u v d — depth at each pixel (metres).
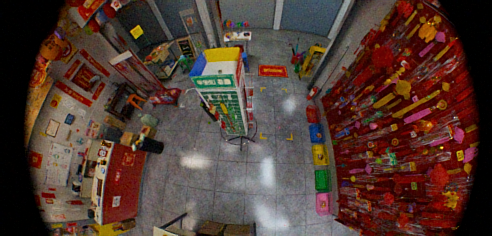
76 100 0.950
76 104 0.964
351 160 1.247
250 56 3.171
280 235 1.474
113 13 0.539
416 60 0.349
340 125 1.527
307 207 1.634
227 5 3.173
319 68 1.992
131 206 1.366
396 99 0.643
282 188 1.782
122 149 1.369
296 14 3.345
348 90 1.355
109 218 0.852
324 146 1.931
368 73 0.834
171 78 2.893
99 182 0.902
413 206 0.318
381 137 0.842
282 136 2.146
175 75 2.980
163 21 3.293
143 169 1.822
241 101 0.760
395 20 0.379
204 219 1.588
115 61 1.130
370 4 0.572
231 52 0.659
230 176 1.879
